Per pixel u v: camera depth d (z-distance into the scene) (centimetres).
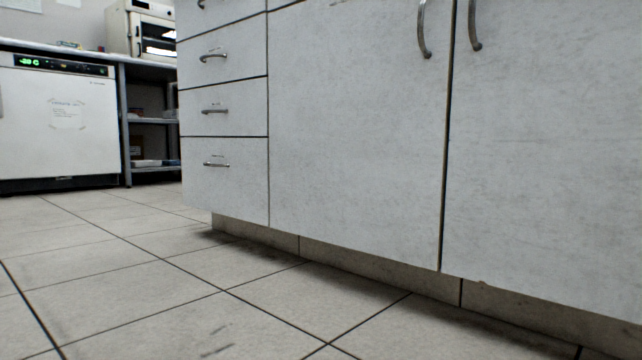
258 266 94.1
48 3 245.8
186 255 102.4
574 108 47.3
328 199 77.9
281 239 106.2
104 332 61.8
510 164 53.1
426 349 57.5
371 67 67.4
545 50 48.8
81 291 78.1
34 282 82.7
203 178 112.0
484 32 53.7
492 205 55.4
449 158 59.2
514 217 53.4
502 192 54.2
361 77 69.2
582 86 46.5
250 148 94.6
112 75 221.0
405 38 62.3
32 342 58.7
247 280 84.8
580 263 48.5
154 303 72.8
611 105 44.7
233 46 95.2
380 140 67.7
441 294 73.9
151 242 114.8
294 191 84.9
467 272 59.0
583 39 45.9
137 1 238.6
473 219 57.5
